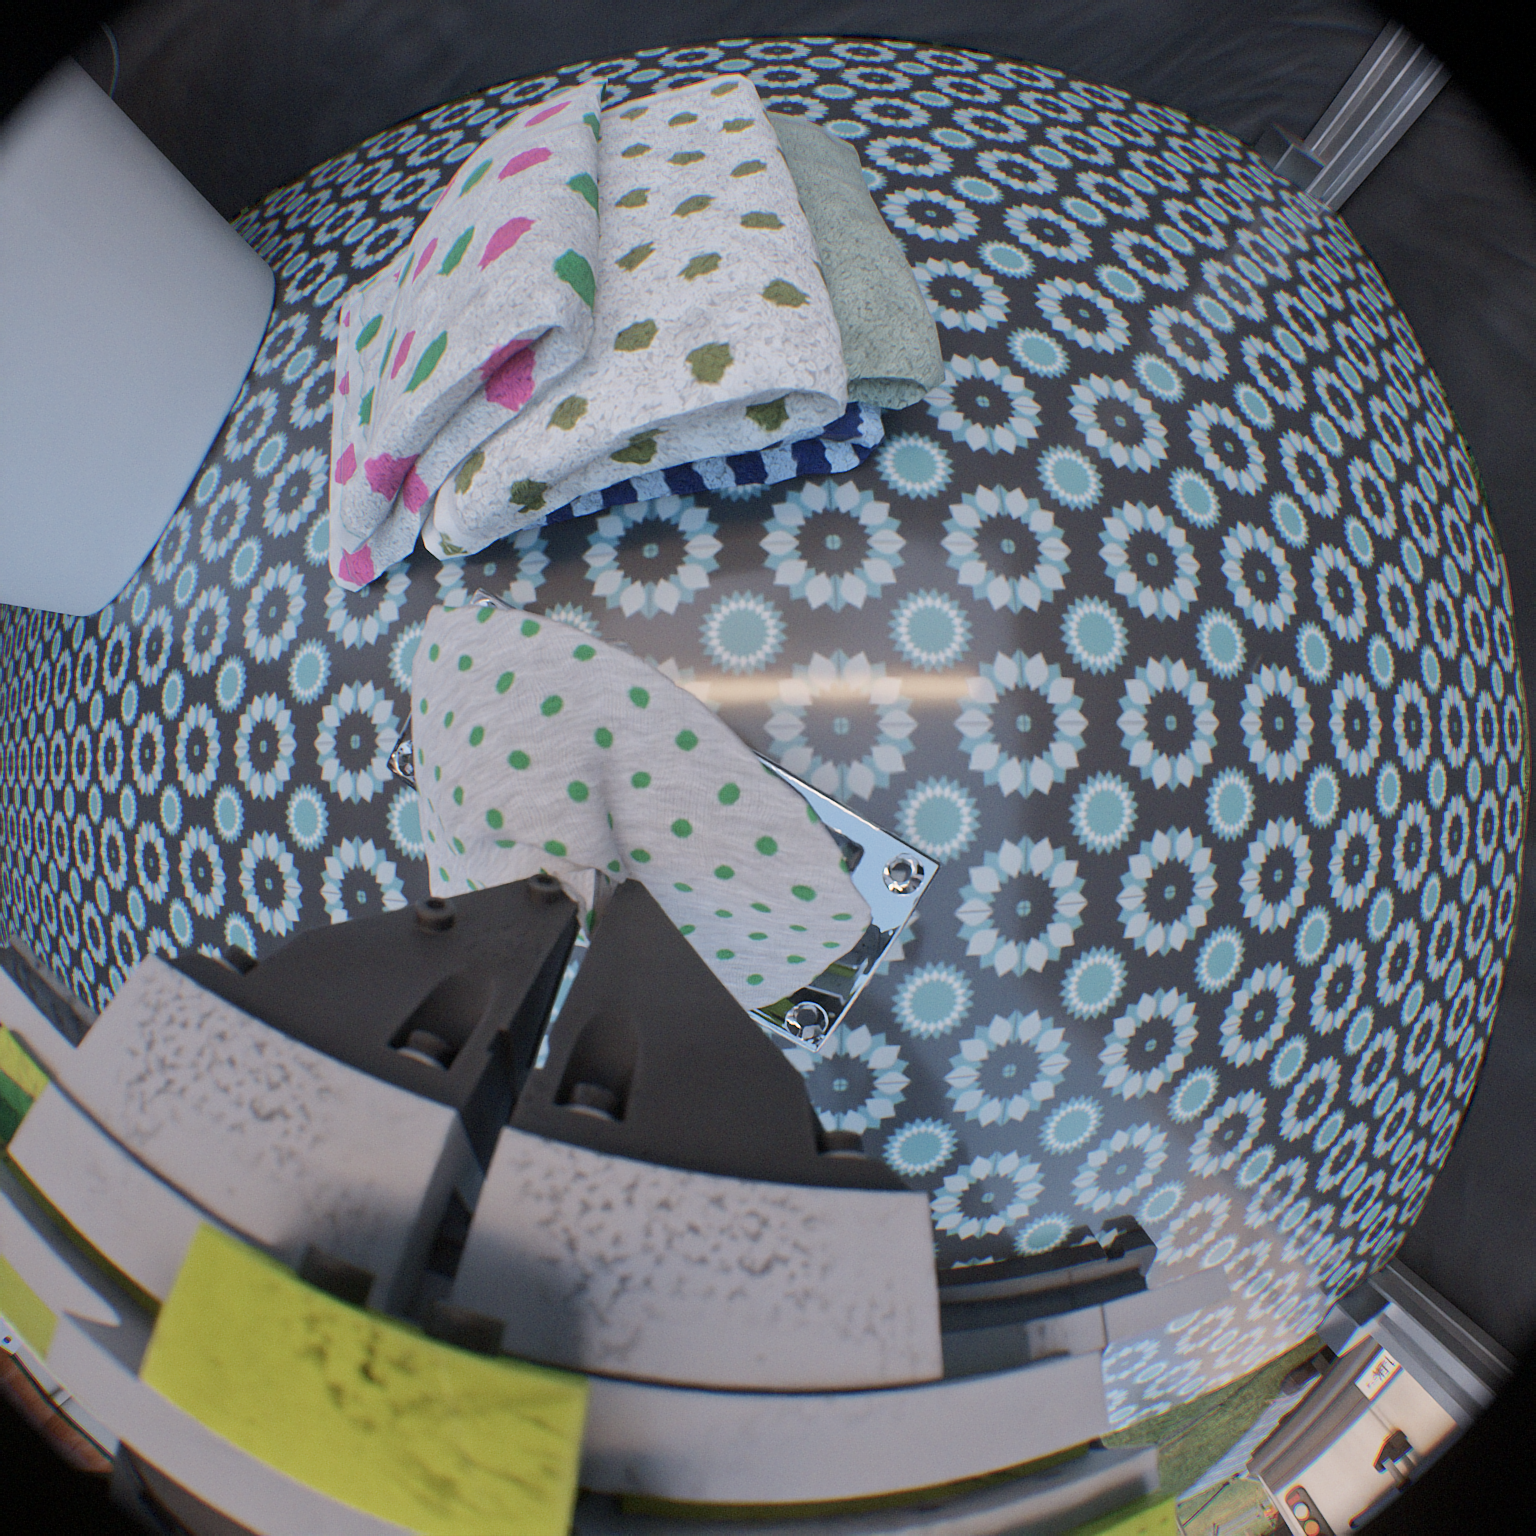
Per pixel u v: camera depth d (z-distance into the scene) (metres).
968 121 0.155
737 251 0.100
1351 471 0.139
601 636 0.158
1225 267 0.144
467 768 0.098
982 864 0.149
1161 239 0.147
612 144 0.114
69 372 0.078
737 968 0.133
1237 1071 0.139
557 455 0.112
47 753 0.188
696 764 0.104
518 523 0.143
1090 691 0.148
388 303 0.154
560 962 0.090
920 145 0.156
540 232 0.089
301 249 0.181
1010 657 0.150
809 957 0.129
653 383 0.104
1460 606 0.131
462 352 0.094
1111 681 0.148
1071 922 0.147
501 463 0.117
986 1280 0.135
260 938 0.166
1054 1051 0.146
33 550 0.109
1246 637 0.144
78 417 0.095
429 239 0.121
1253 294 0.143
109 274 0.069
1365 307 0.135
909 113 0.157
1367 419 0.137
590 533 0.160
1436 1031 0.126
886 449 0.154
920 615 0.152
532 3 0.115
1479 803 0.128
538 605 0.160
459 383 0.099
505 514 0.129
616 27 0.148
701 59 0.167
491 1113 0.057
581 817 0.095
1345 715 0.139
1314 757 0.140
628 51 0.170
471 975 0.064
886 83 0.158
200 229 0.104
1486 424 0.103
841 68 0.161
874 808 0.152
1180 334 0.147
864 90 0.159
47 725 0.189
